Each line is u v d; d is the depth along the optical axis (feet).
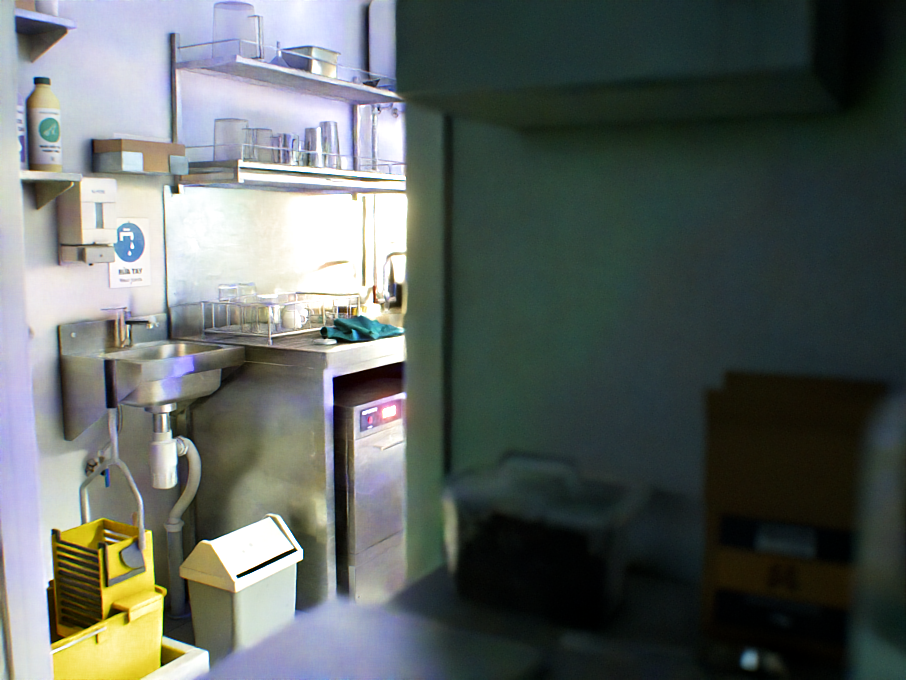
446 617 2.419
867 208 2.319
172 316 8.871
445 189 2.913
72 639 6.197
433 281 2.957
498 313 2.902
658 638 2.291
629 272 2.666
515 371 2.894
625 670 2.124
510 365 2.901
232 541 7.610
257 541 7.792
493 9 2.018
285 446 8.366
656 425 2.677
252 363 8.458
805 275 2.417
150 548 6.978
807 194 2.390
